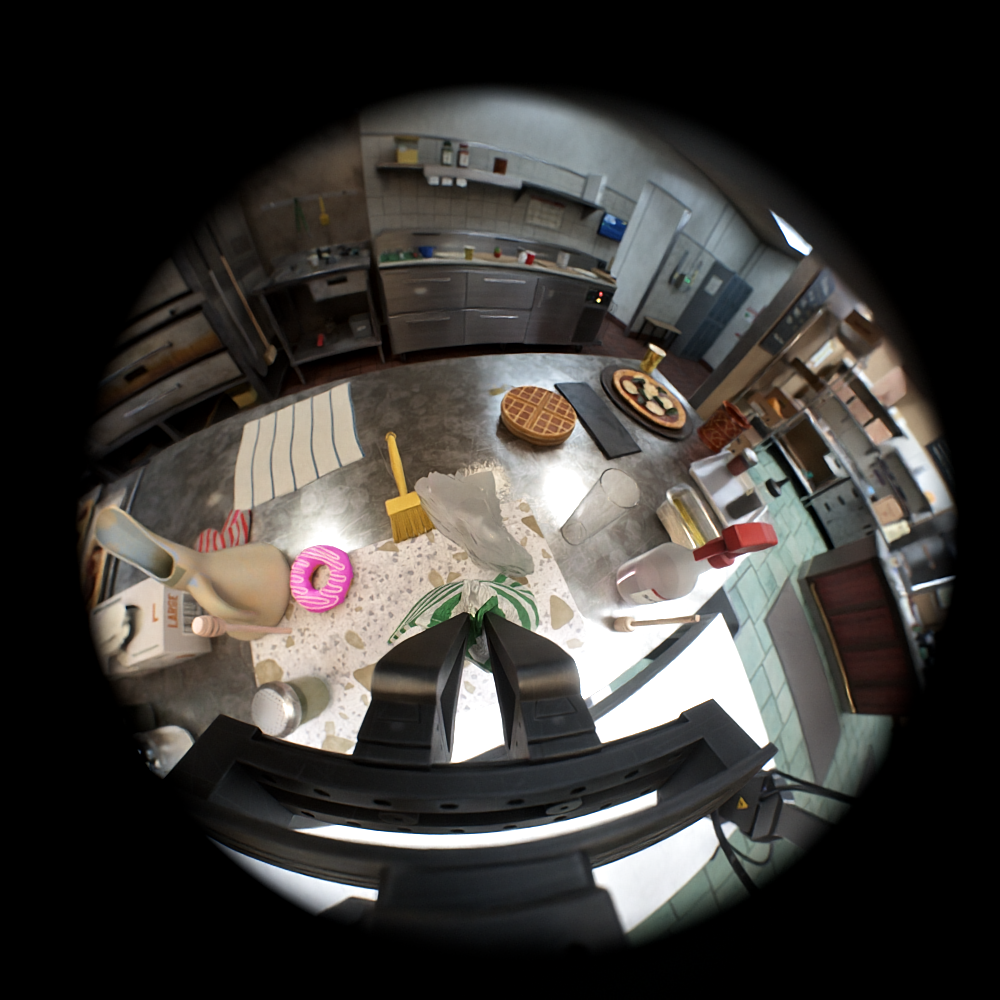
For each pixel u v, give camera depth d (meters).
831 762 0.876
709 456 0.637
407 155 0.685
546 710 0.054
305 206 0.755
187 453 0.311
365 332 1.602
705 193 1.239
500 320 1.823
